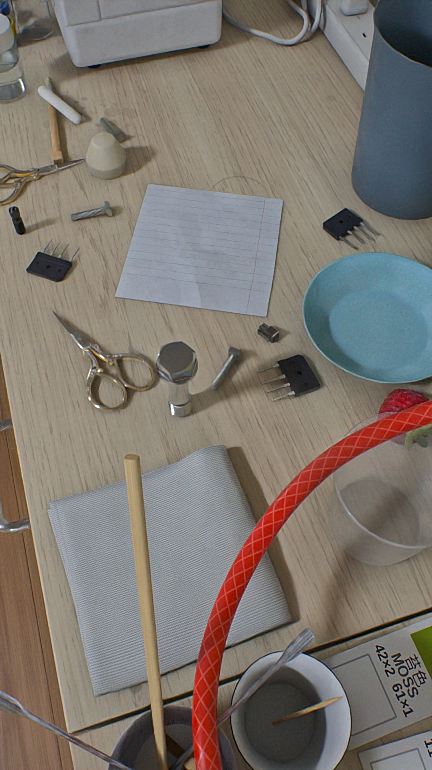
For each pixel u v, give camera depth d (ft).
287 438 1.423
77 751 1.114
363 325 1.563
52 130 1.908
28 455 1.398
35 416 1.446
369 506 1.344
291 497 1.094
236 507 1.289
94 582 1.242
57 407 1.458
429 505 1.347
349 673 1.177
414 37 1.634
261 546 1.079
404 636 1.210
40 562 1.280
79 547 1.277
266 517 1.094
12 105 2.000
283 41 2.155
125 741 0.991
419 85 1.411
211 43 2.123
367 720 1.138
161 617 1.204
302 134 1.941
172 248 1.700
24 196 1.799
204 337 1.560
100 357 1.517
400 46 1.641
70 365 1.516
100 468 1.383
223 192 1.813
